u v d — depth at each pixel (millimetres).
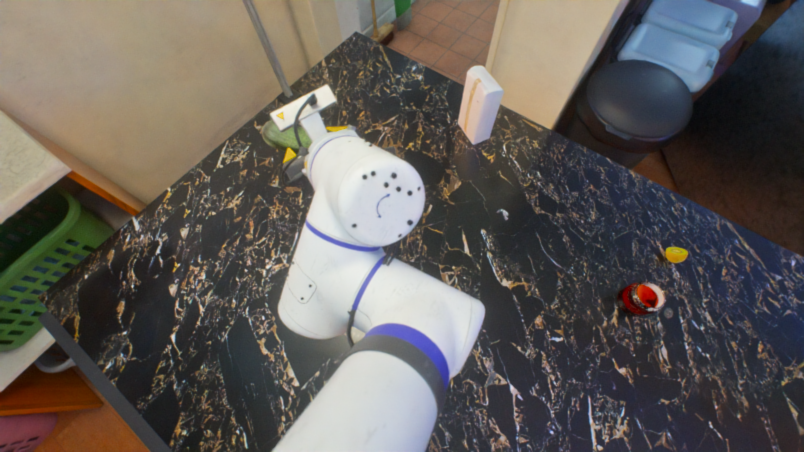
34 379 1290
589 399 760
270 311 853
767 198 1333
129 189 1521
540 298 856
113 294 878
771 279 866
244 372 795
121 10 1169
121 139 1385
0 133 880
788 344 801
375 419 230
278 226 952
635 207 958
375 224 350
